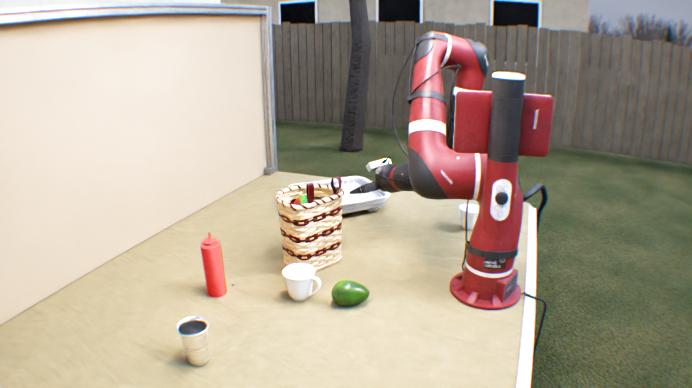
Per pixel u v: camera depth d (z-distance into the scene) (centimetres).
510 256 113.5
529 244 150.7
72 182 123.5
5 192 101.6
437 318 112.0
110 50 129.3
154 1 149.0
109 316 110.9
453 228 164.4
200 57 171.2
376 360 97.5
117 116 137.1
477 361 95.4
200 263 140.7
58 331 102.4
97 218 134.5
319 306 118.4
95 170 131.6
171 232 163.0
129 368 92.2
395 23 615.9
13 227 105.0
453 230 162.7
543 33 536.5
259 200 194.2
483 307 114.4
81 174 126.5
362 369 94.8
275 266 139.2
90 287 124.3
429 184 117.7
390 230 163.7
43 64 107.1
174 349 99.9
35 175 110.5
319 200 129.2
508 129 103.8
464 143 112.3
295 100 723.0
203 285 128.0
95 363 92.5
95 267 135.3
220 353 99.4
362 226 167.4
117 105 136.3
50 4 110.1
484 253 113.7
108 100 132.4
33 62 103.9
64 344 97.7
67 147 120.1
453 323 109.7
